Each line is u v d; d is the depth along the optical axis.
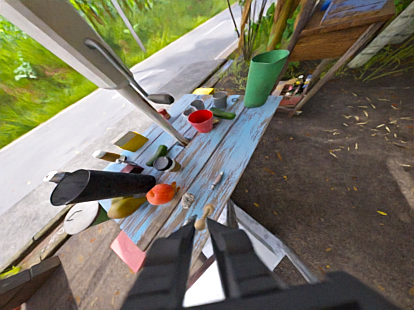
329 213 0.681
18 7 0.086
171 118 0.558
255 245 0.525
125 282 0.752
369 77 1.154
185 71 2.619
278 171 0.894
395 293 0.486
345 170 0.782
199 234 0.253
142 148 0.483
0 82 3.527
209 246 0.567
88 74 0.147
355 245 0.588
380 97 1.023
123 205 0.280
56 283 0.859
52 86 4.049
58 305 0.778
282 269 0.607
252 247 0.056
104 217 0.752
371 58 1.224
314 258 0.599
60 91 4.242
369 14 0.468
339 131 0.946
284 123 1.139
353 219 0.642
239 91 1.676
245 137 0.372
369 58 1.152
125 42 5.426
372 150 0.807
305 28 0.572
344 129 0.945
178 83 2.317
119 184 0.238
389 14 0.436
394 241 0.563
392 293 0.488
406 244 0.549
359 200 0.679
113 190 0.226
